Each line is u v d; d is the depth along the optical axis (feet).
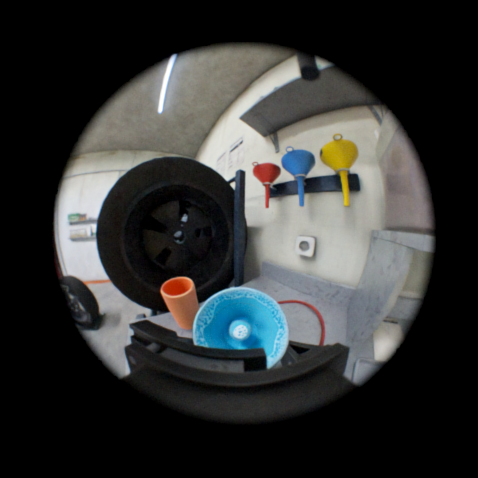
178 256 1.296
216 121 3.019
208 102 1.787
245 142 1.717
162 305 0.746
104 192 2.046
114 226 0.422
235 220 1.319
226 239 1.448
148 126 1.814
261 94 1.010
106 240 0.358
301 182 0.801
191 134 3.615
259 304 0.310
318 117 0.556
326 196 0.838
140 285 0.611
